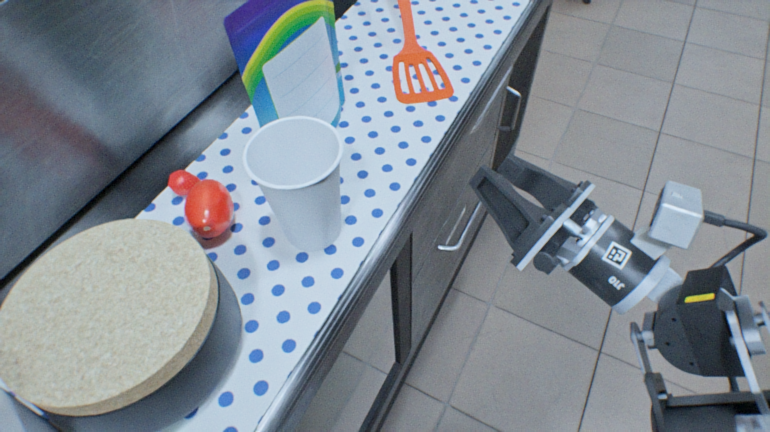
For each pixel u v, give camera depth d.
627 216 1.679
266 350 0.454
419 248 0.888
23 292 0.392
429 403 1.320
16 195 0.480
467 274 1.557
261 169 0.471
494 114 1.083
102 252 0.413
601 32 2.335
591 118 1.978
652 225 0.326
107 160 0.557
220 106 0.669
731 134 1.902
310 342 0.459
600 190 1.751
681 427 0.340
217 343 0.402
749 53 2.205
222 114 0.658
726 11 2.410
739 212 1.677
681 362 0.360
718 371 0.346
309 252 0.518
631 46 2.262
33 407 0.429
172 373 0.366
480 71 0.696
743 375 0.337
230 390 0.433
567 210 0.357
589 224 0.364
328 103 0.588
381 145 0.612
